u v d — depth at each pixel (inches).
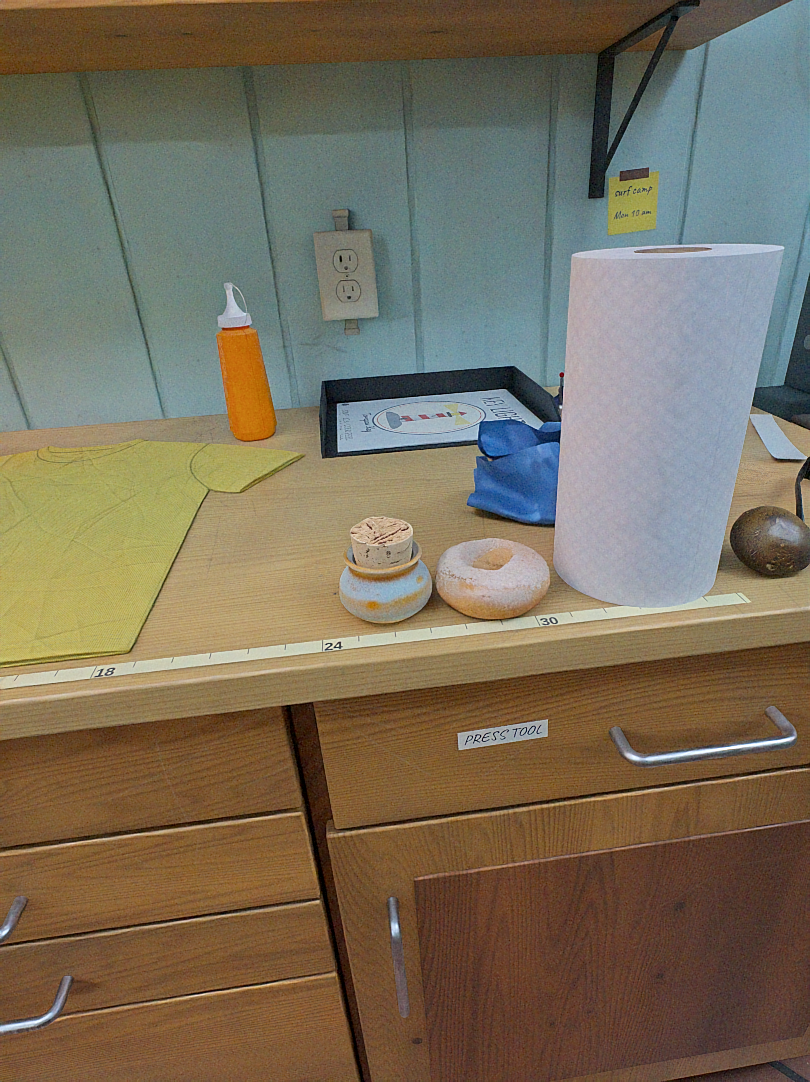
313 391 38.22
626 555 16.70
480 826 20.18
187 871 19.47
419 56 30.33
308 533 22.62
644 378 14.48
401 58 30.51
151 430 35.56
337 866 20.24
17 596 19.33
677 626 16.65
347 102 31.62
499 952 23.50
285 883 20.32
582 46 30.24
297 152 32.36
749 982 27.00
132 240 33.28
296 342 36.76
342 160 32.76
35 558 21.58
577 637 16.42
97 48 26.03
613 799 20.36
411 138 32.88
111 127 30.90
